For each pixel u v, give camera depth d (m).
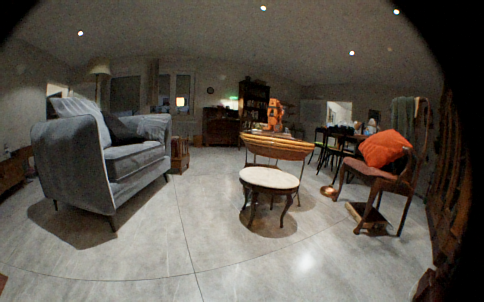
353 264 0.500
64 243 0.536
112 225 0.697
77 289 0.346
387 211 0.938
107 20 1.025
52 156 0.468
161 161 1.198
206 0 1.064
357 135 1.402
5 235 0.322
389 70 1.040
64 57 1.434
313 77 3.433
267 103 4.091
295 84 4.366
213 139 3.847
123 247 0.623
